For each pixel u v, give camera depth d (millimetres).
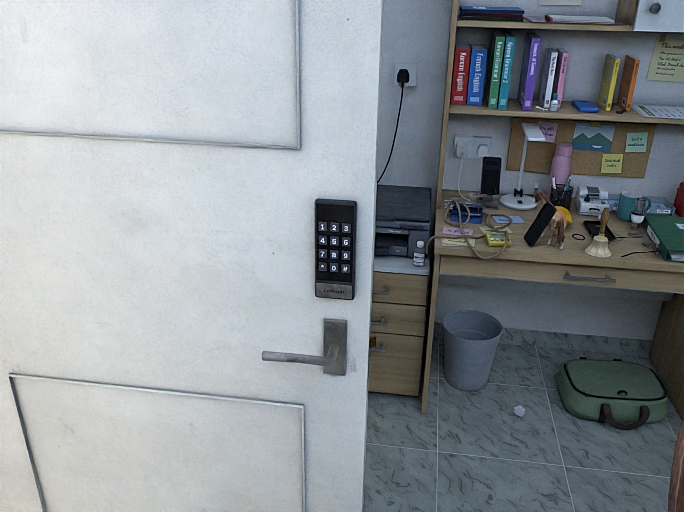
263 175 1006
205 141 993
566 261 2082
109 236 1095
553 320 2858
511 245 2152
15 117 1025
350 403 1171
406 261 2346
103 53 959
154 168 1028
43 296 1170
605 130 2458
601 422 2450
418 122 2570
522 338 2912
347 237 1010
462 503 2076
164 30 932
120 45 950
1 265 1154
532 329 2892
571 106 2353
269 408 1204
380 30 888
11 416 1313
